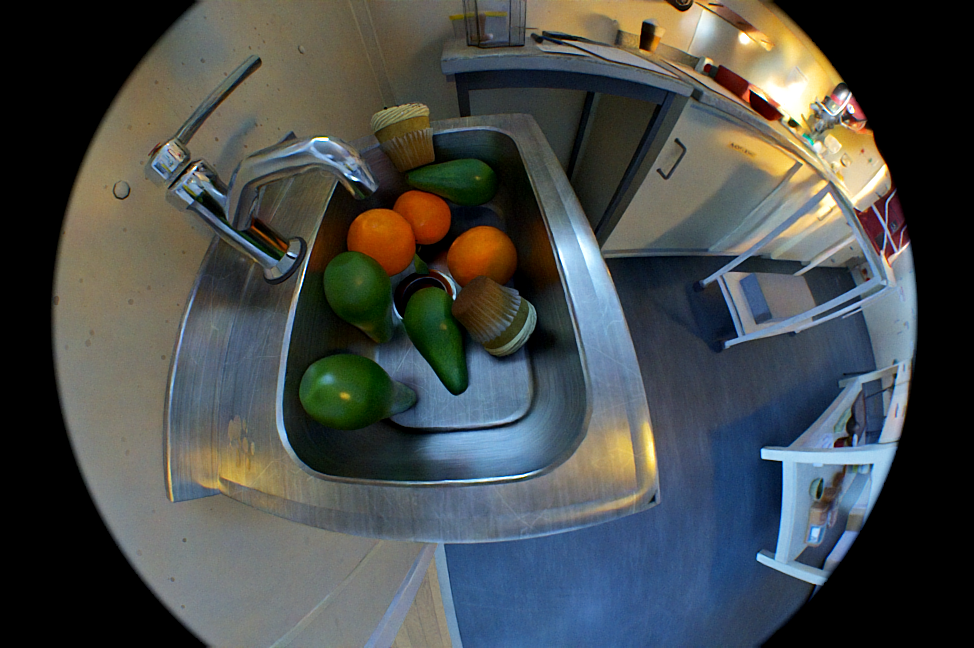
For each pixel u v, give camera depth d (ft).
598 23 1.235
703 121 1.228
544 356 0.661
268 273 0.509
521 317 0.649
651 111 1.475
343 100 1.062
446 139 0.800
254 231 0.405
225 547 0.256
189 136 0.186
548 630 1.640
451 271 0.773
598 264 0.491
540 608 1.834
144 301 0.231
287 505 0.322
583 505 0.323
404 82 1.875
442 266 0.988
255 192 0.310
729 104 0.881
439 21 1.274
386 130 0.592
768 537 1.518
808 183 1.290
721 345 2.849
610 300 0.458
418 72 1.792
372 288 0.593
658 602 1.585
